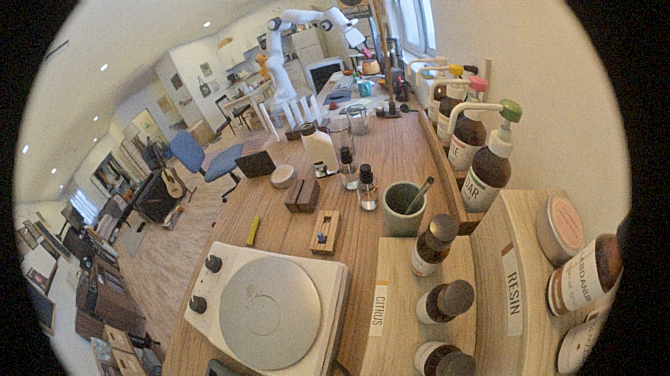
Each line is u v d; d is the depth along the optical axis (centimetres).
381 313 15.0
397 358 11.4
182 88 301.4
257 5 257.3
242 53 355.8
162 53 209.5
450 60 34.6
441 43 35.8
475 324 10.4
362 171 23.9
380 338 13.4
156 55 194.6
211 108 383.0
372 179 24.9
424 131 38.1
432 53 72.6
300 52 322.5
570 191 5.9
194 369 15.9
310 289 17.4
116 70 106.7
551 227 5.0
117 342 37.3
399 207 24.1
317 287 17.9
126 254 206.1
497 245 10.5
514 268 7.4
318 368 12.1
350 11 165.3
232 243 33.1
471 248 15.8
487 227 12.7
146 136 483.7
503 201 10.1
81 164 203.2
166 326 101.8
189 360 17.2
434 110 33.7
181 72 271.1
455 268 15.2
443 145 28.9
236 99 256.5
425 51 81.7
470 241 16.4
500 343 5.7
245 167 42.5
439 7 25.1
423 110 38.8
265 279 19.4
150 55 172.2
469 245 16.0
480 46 18.1
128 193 387.0
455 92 22.9
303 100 45.2
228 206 41.3
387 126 44.6
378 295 16.4
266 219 34.8
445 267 15.7
